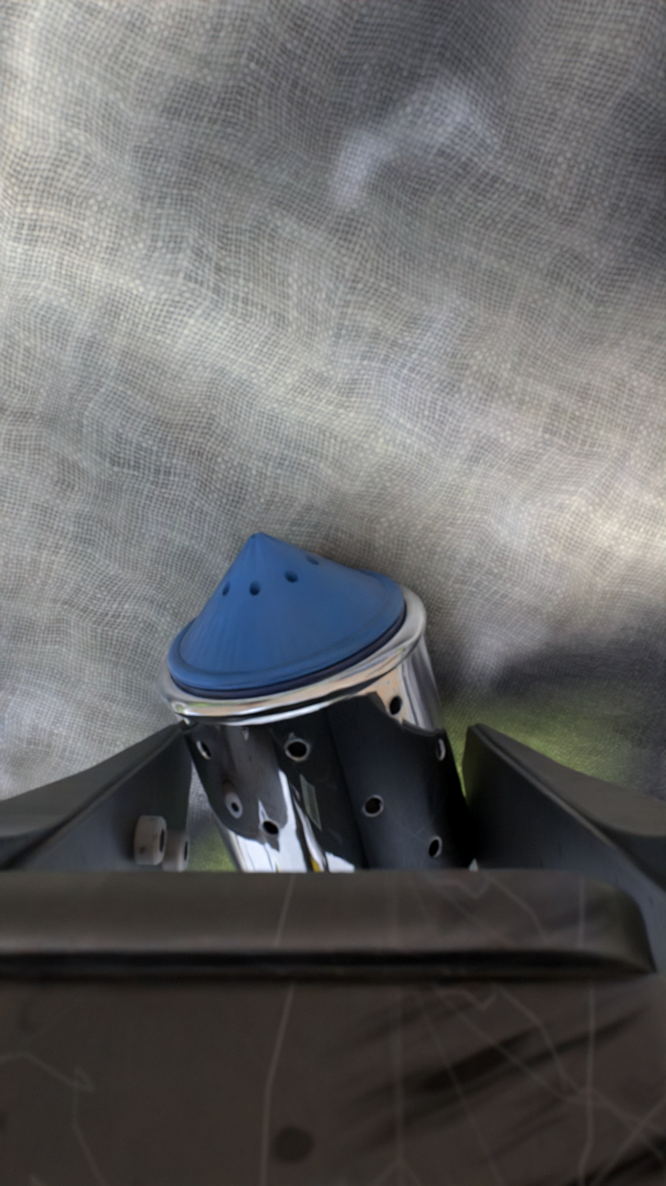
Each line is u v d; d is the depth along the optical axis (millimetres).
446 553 157
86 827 97
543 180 131
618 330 141
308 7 122
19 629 164
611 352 142
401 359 142
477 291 138
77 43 124
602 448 149
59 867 89
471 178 131
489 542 156
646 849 78
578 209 133
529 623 163
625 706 171
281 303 139
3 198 132
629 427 147
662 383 144
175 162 131
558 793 104
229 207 133
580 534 156
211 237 135
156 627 164
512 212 133
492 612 162
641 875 77
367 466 150
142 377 144
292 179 132
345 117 128
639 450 149
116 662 167
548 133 128
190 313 139
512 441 148
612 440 148
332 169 131
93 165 131
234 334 141
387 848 133
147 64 125
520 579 160
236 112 128
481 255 136
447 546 157
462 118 128
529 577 159
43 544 157
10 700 171
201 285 137
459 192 132
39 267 137
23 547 157
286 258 136
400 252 136
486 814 138
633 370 143
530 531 155
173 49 124
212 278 137
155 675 168
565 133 128
